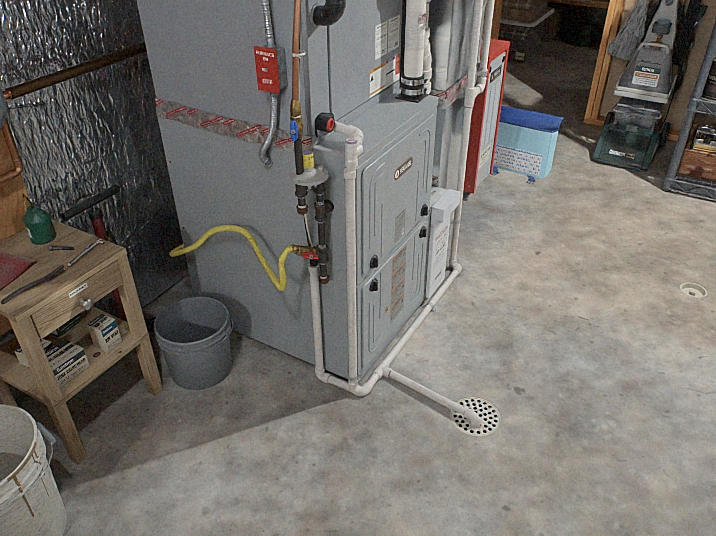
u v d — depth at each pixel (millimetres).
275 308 2187
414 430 2028
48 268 1748
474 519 1769
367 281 1969
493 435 2010
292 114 1567
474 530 1741
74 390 1818
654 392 2159
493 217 3114
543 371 2243
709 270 2742
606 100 4020
